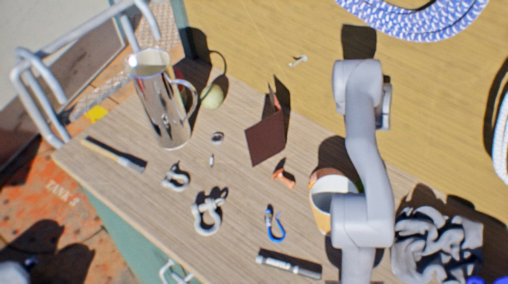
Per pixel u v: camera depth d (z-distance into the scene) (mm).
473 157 1095
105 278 1993
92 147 1350
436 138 1132
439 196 1226
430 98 1070
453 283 1084
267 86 1436
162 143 1328
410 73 1063
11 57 2215
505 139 928
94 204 1508
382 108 969
